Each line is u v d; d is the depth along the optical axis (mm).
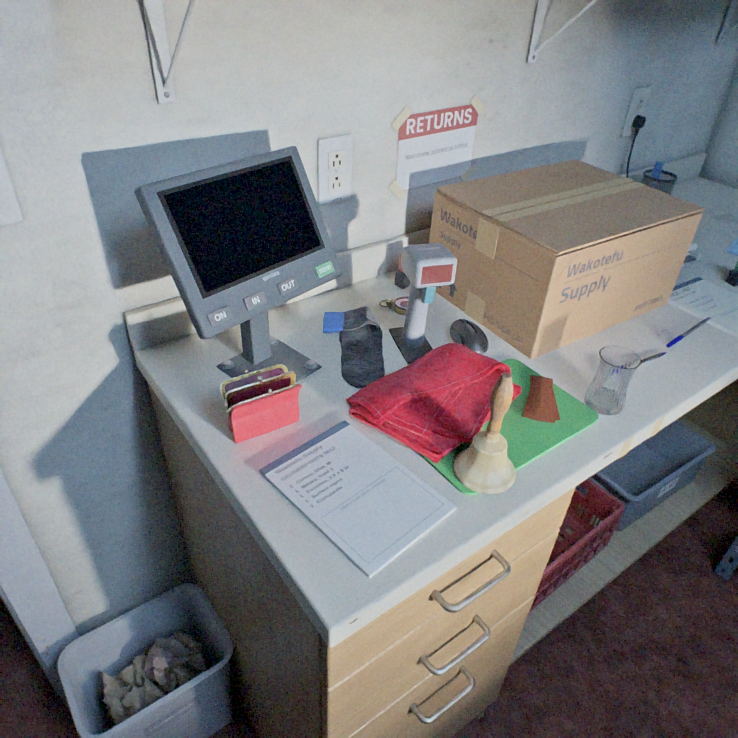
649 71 1441
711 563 1777
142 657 1236
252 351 939
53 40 714
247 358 959
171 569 1334
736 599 1683
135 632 1267
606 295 1034
